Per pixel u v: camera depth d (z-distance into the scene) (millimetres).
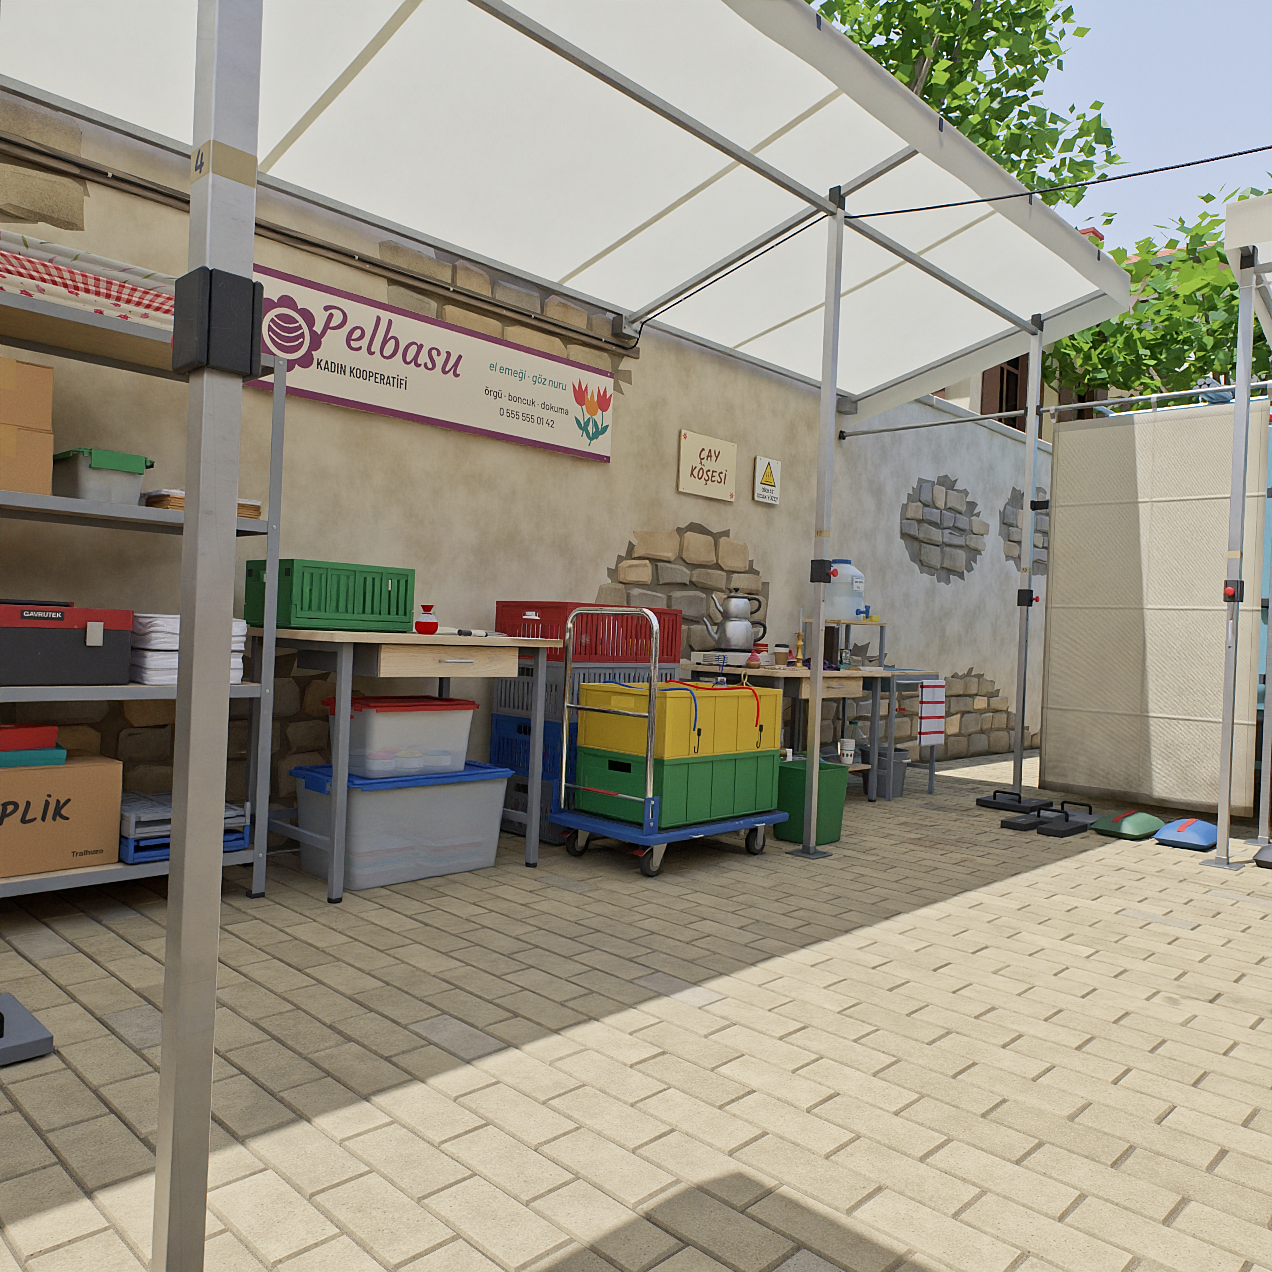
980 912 2856
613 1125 1533
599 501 4214
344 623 2927
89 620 2398
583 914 2661
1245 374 3617
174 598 2972
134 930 2374
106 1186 1325
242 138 834
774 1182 1393
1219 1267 1246
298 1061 1710
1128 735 4439
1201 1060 1879
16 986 1996
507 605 3689
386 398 3434
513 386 3828
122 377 2844
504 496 3848
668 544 4519
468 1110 1572
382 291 3446
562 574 4081
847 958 2386
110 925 2404
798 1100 1642
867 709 5794
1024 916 2832
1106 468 4527
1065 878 3323
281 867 3028
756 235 3781
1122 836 4066
